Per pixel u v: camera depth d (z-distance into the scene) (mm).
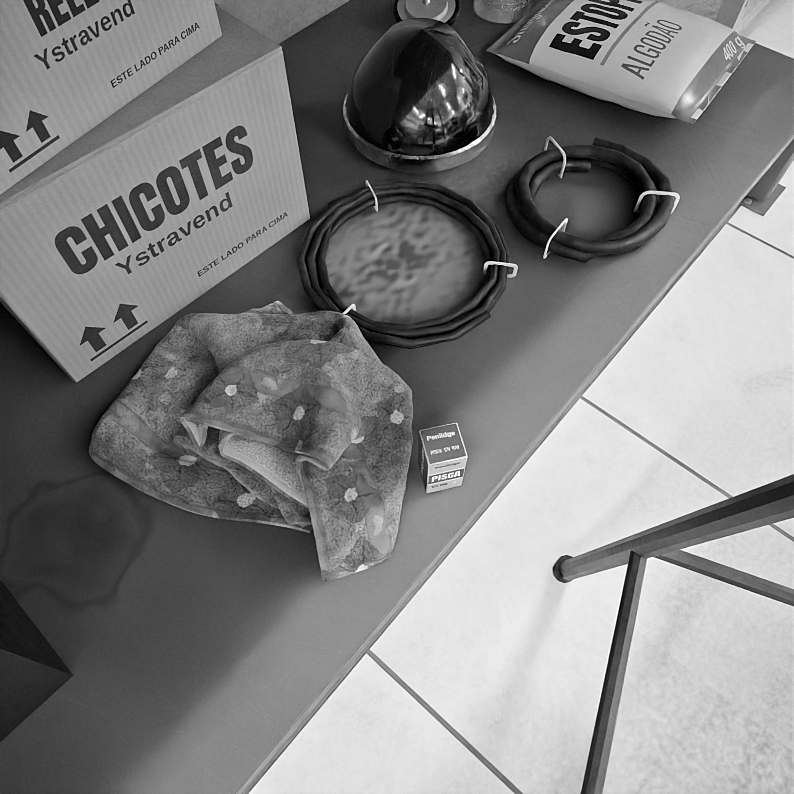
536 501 759
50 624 501
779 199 1013
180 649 492
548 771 621
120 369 619
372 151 737
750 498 365
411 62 679
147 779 449
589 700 653
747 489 768
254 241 672
